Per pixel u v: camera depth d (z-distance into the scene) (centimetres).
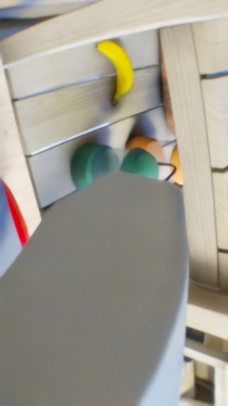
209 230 46.8
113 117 83.9
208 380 258.7
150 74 91.5
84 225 6.2
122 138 87.1
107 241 5.7
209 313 46.3
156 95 94.5
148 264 5.1
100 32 39.3
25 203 41.5
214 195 44.2
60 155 74.3
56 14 73.1
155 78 93.2
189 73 39.3
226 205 43.7
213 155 42.0
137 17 35.3
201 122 41.1
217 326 46.2
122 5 35.7
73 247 5.5
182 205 7.5
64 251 5.4
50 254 5.4
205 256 49.1
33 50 48.3
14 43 50.4
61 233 5.9
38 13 66.3
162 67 92.5
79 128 77.0
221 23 38.0
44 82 68.5
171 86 41.7
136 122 90.1
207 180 43.9
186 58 38.7
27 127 67.5
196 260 50.5
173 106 42.8
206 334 239.2
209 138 41.4
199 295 49.4
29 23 76.7
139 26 35.7
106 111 82.0
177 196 7.7
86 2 65.7
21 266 5.1
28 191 41.6
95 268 5.0
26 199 41.5
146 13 34.3
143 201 7.1
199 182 44.9
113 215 6.6
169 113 95.9
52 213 6.6
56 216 6.5
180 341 5.2
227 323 44.8
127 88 81.7
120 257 5.3
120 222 6.3
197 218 47.4
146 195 7.4
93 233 5.9
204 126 41.1
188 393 255.8
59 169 74.7
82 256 5.3
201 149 42.7
